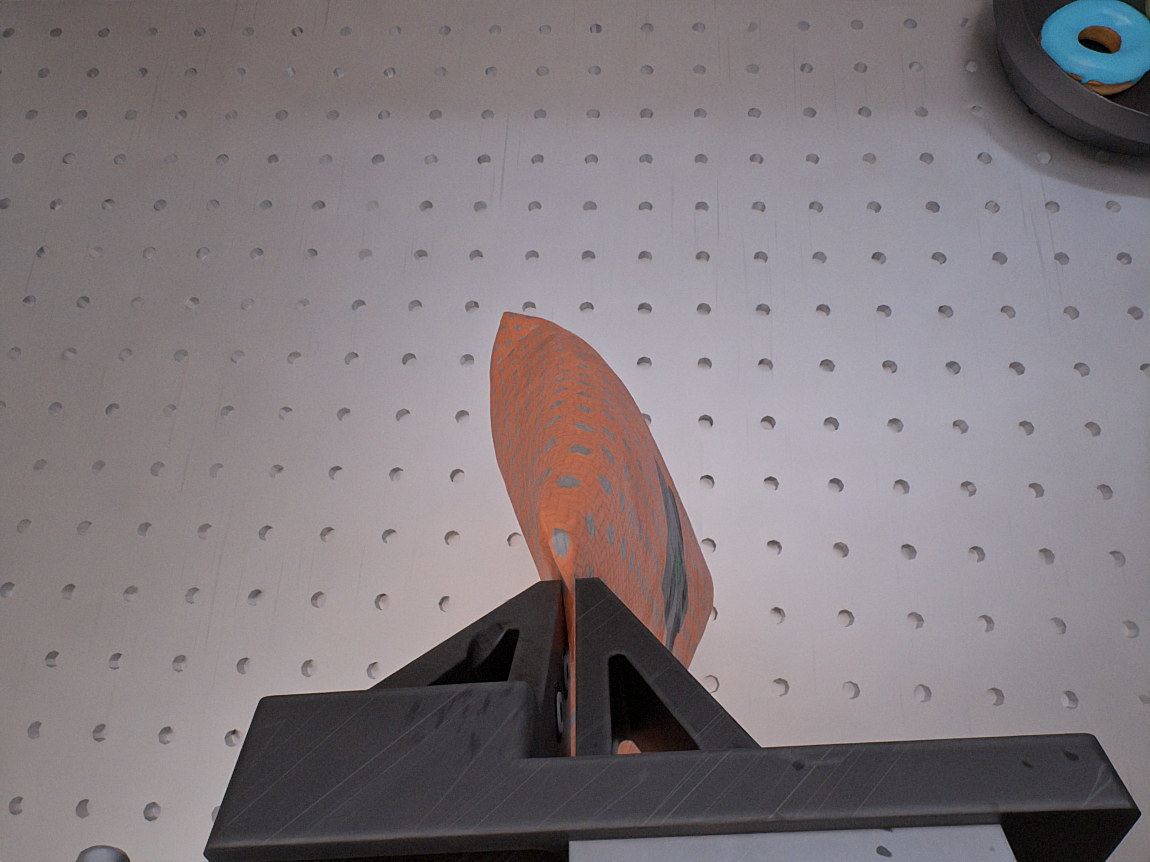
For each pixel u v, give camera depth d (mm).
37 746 571
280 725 82
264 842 72
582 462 173
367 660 577
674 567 314
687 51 738
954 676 552
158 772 560
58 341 675
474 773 75
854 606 571
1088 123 640
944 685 551
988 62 715
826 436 612
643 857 70
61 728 574
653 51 740
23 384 664
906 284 650
